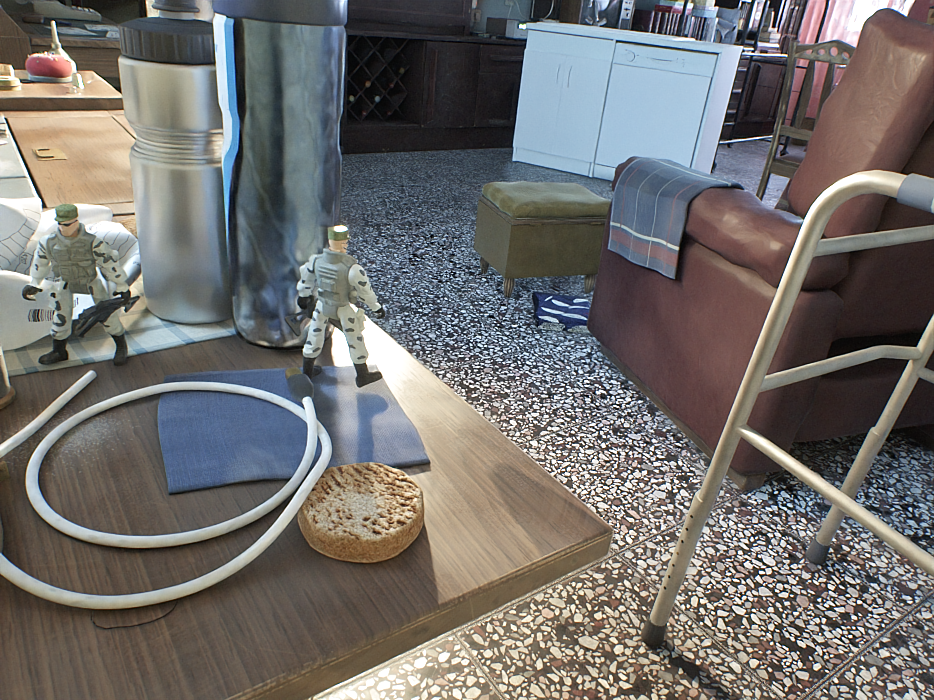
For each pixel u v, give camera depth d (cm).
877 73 124.9
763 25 641.3
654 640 120.4
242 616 26.9
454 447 38.2
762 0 622.5
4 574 26.2
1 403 37.2
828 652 123.7
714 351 162.5
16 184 70.4
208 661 25.0
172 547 29.7
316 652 25.8
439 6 444.4
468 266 280.9
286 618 27.0
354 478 33.0
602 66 414.0
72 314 41.0
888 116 123.0
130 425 37.2
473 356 211.9
